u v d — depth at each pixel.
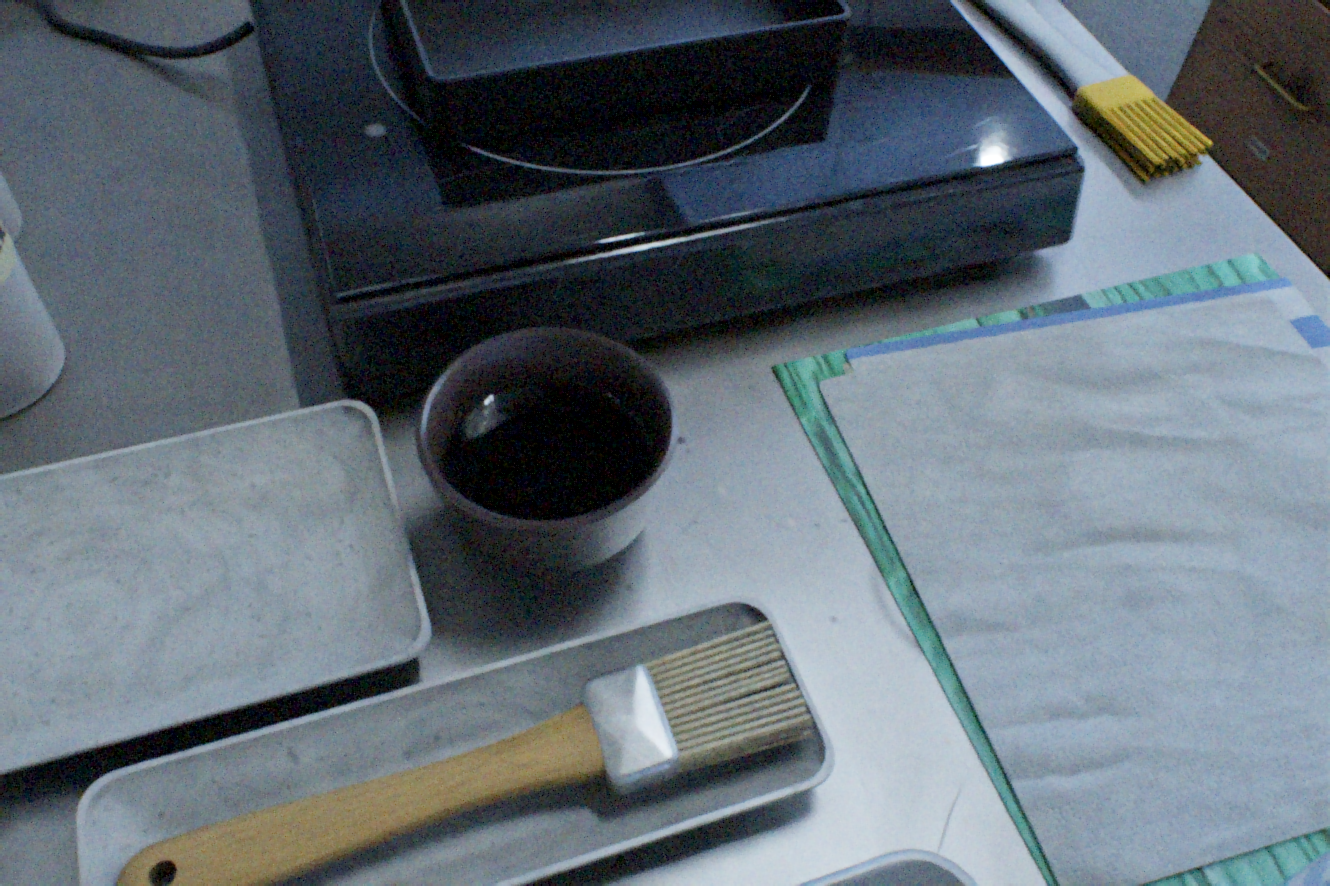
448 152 0.479
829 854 0.375
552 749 0.363
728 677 0.381
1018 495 0.462
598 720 0.368
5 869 0.359
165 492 0.436
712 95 0.504
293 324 0.504
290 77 0.504
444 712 0.383
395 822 0.351
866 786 0.389
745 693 0.375
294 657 0.400
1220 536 0.455
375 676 0.405
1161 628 0.428
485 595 0.427
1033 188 0.504
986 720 0.402
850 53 0.537
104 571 0.417
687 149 0.488
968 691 0.409
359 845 0.349
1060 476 0.469
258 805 0.368
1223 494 0.467
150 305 0.506
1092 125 0.616
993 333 0.518
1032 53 0.660
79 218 0.537
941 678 0.414
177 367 0.486
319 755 0.374
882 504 0.457
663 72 0.486
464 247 0.445
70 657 0.396
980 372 0.501
